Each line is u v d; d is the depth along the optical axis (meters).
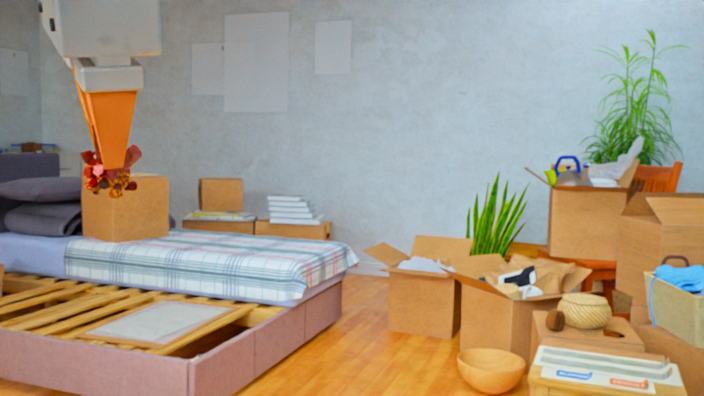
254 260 2.992
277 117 5.018
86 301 3.097
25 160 3.935
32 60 5.729
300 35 4.889
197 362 2.215
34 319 2.671
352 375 2.775
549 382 1.571
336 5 4.766
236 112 5.144
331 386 2.647
